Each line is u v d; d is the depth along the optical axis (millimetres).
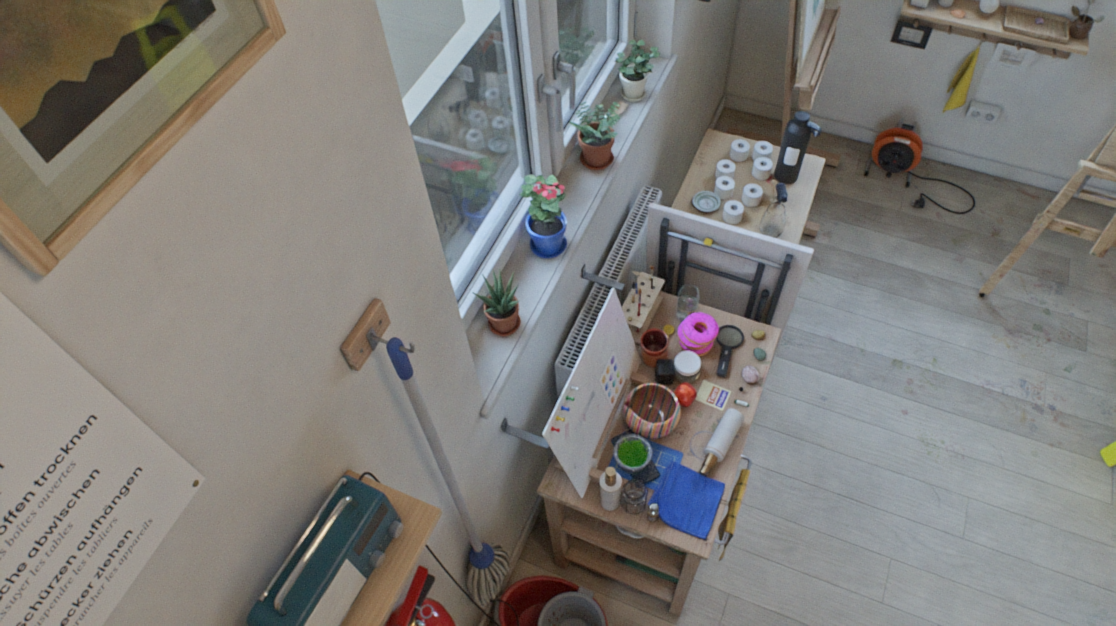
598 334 1980
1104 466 2800
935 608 2539
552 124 2044
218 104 761
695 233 2313
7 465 651
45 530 711
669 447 2122
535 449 2482
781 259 2249
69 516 735
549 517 2247
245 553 1058
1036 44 2924
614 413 2118
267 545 1107
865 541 2680
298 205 934
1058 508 2717
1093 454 2829
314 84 891
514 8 1668
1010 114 3394
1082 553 2621
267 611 1006
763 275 2350
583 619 2418
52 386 672
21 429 654
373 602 1143
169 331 793
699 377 2246
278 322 969
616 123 2390
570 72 1903
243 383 939
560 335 2331
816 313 3241
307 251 981
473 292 1836
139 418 790
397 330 1292
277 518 1111
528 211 2066
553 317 2193
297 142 895
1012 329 3160
